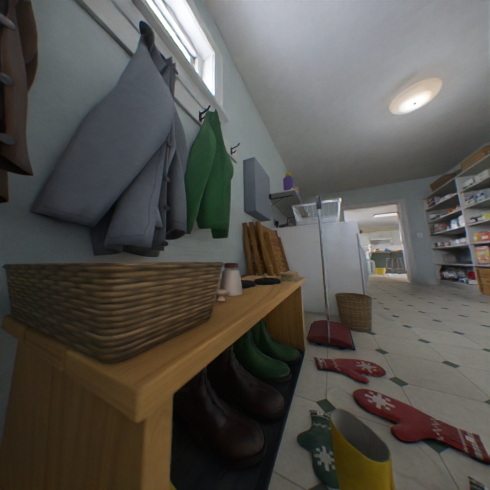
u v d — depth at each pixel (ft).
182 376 0.493
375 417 1.550
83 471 0.548
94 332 0.478
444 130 6.676
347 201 12.289
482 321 3.900
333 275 4.405
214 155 2.288
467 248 8.839
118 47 1.754
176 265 0.612
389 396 1.786
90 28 1.544
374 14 3.501
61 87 1.334
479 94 5.226
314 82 4.829
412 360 2.419
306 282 4.681
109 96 1.327
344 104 5.521
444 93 5.185
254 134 5.239
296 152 7.952
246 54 4.160
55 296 0.598
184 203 1.645
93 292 0.472
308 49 4.073
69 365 0.541
